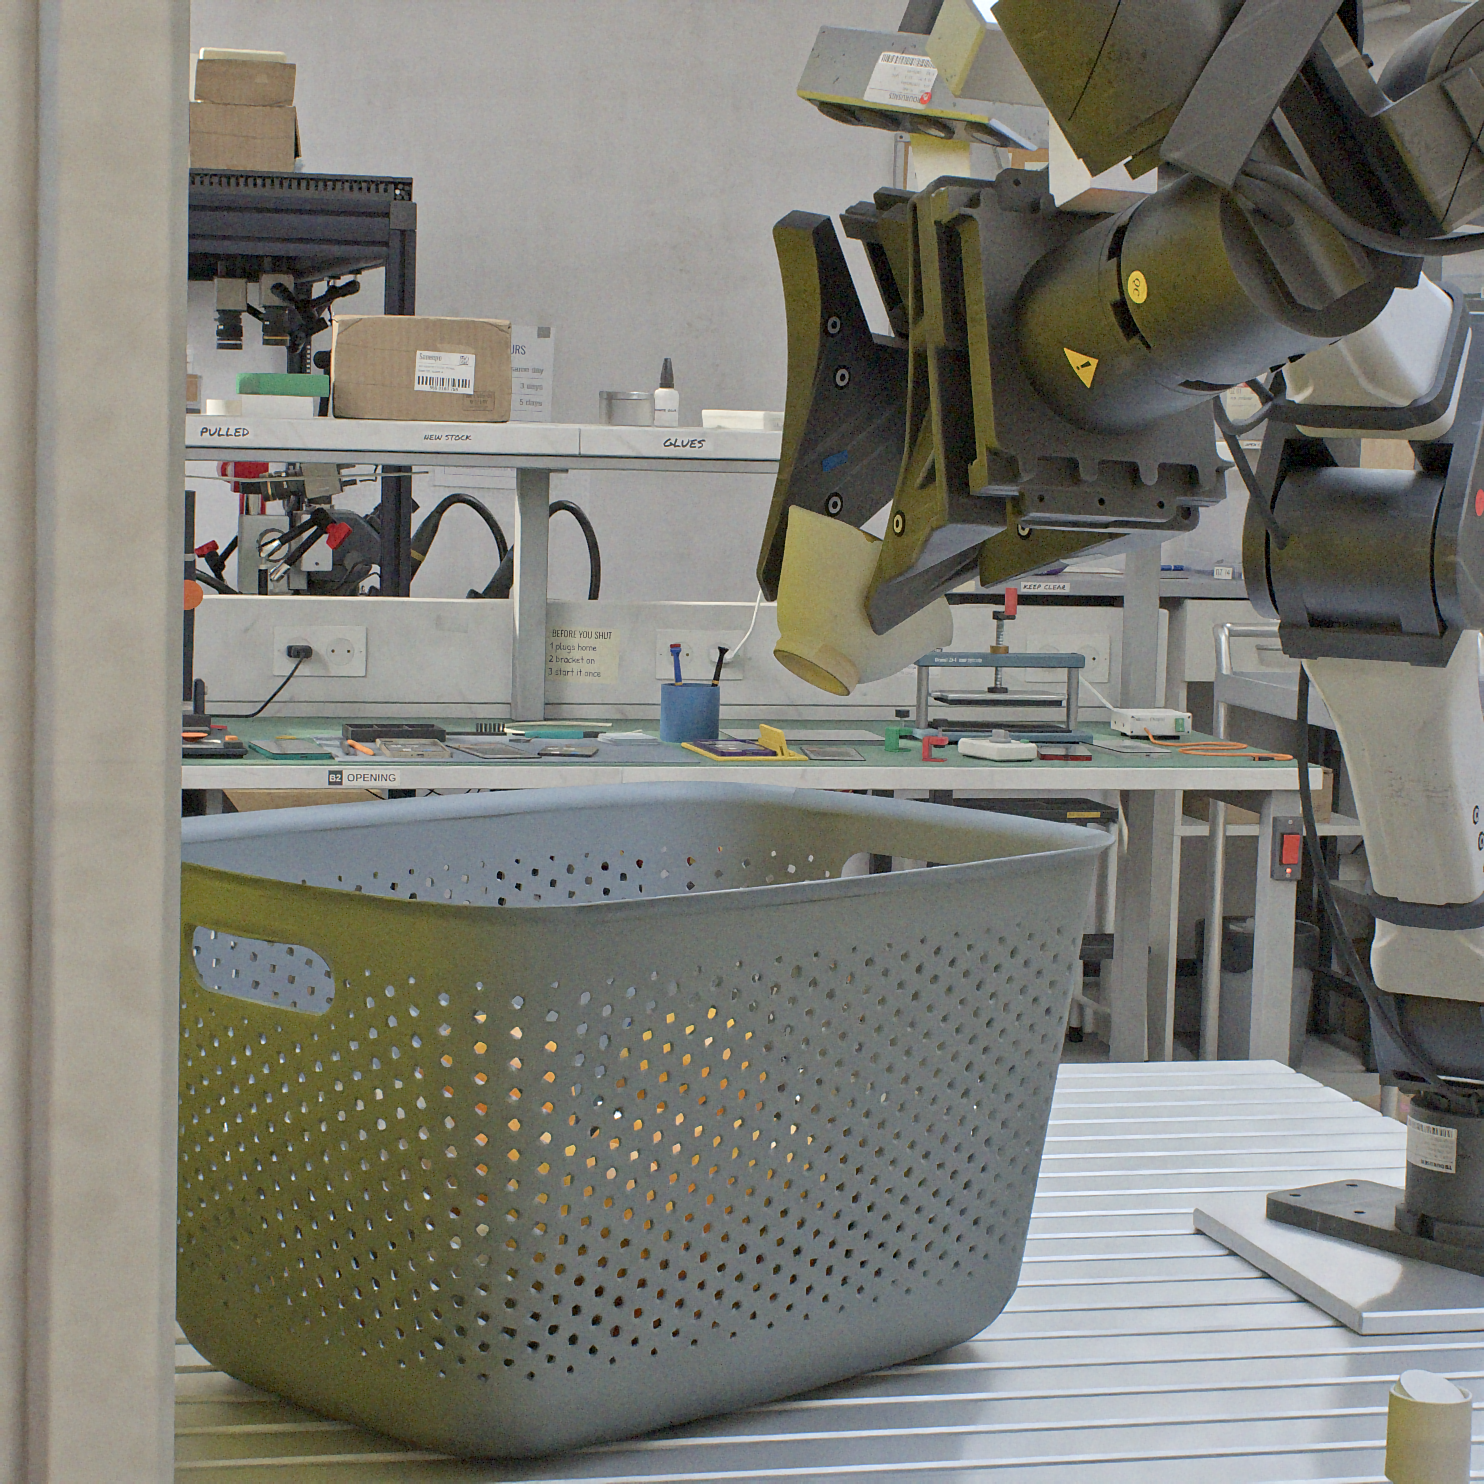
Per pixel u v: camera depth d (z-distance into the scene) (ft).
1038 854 4.402
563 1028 3.908
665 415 14.696
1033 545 3.420
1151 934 20.748
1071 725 15.006
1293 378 4.406
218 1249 4.259
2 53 0.873
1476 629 4.478
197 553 19.480
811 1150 4.224
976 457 3.225
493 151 20.489
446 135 20.415
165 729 0.878
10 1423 0.909
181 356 0.873
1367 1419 4.387
